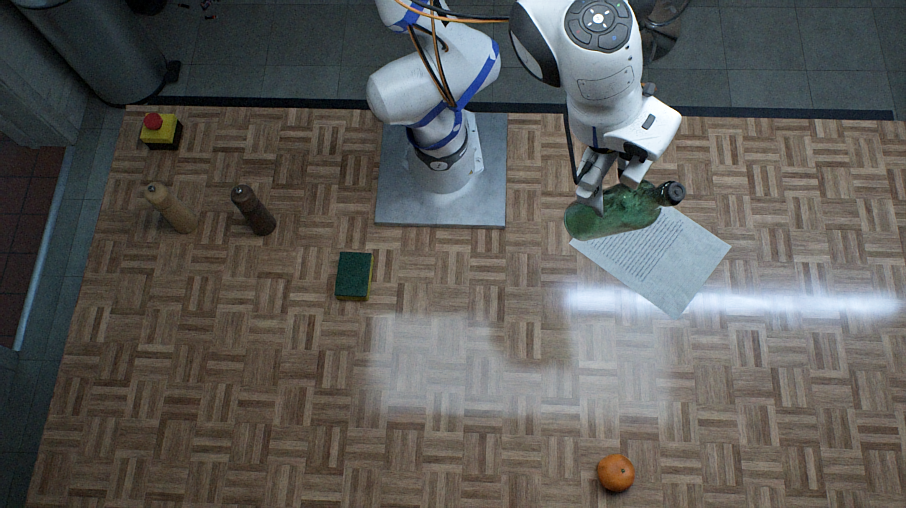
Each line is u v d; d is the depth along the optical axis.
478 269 1.458
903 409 1.326
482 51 1.177
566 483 1.297
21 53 2.263
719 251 1.453
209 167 1.568
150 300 1.457
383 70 1.172
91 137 2.556
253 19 2.728
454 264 1.464
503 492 1.295
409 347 1.402
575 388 1.361
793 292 1.417
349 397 1.369
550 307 1.422
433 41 1.051
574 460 1.312
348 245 1.488
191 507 1.304
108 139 2.550
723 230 1.471
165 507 1.306
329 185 1.542
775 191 1.500
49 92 2.412
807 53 2.585
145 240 1.508
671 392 1.352
